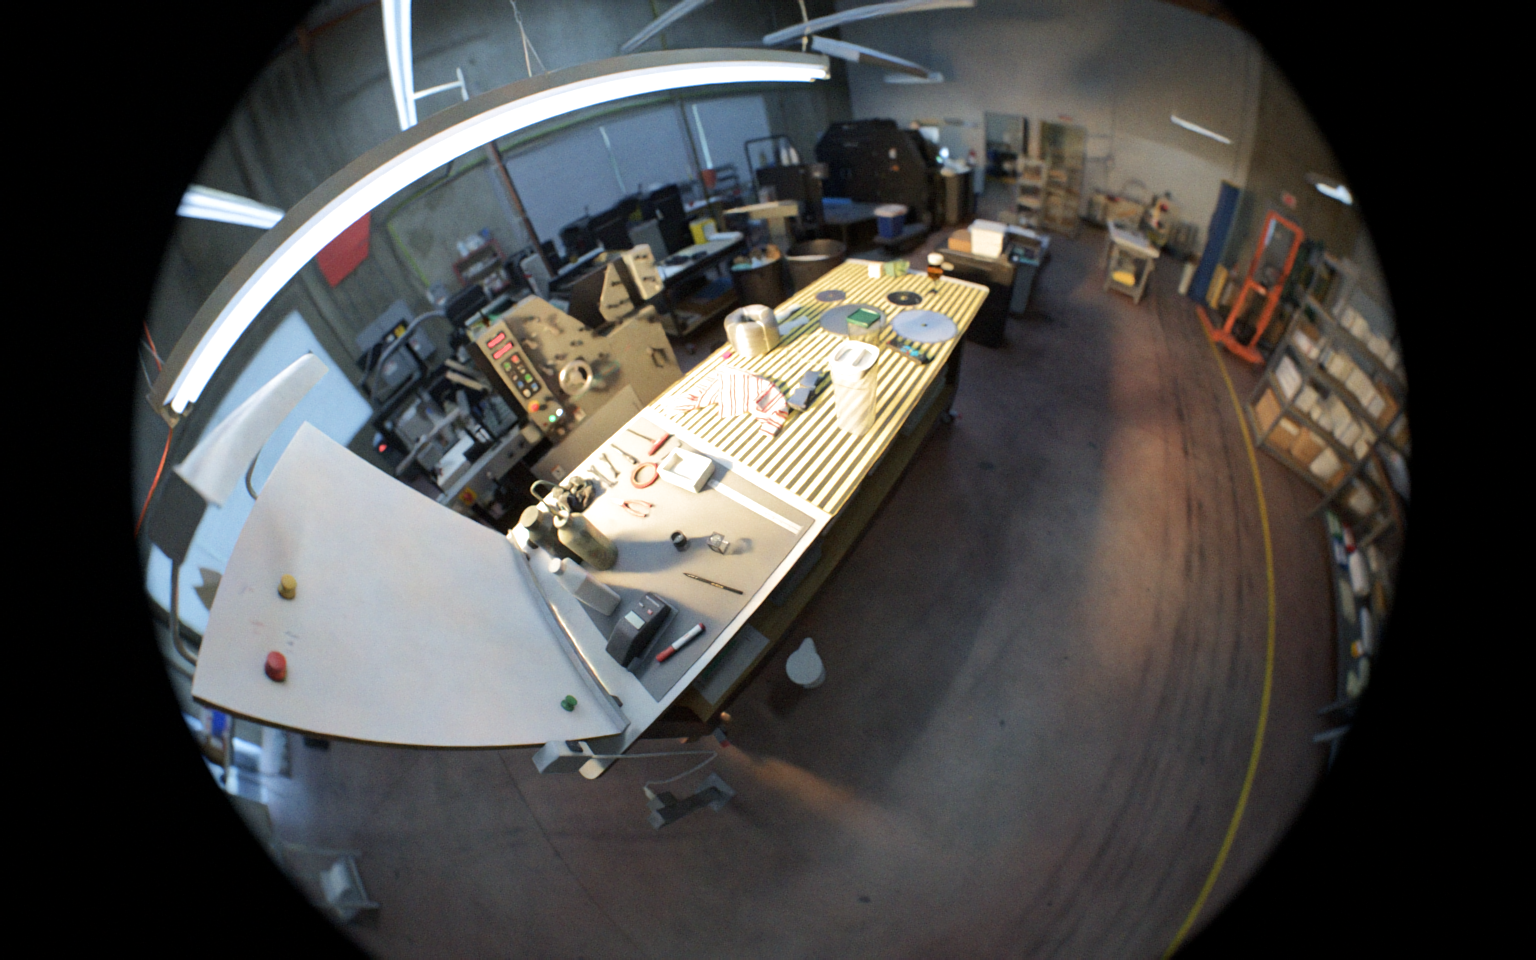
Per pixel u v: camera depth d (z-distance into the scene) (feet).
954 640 4.526
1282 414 3.147
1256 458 4.061
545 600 2.578
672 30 10.107
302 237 0.801
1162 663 3.023
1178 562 3.858
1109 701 3.098
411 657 1.050
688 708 3.583
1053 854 1.956
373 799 2.674
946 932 1.643
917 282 5.366
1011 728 3.443
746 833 3.232
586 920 2.088
